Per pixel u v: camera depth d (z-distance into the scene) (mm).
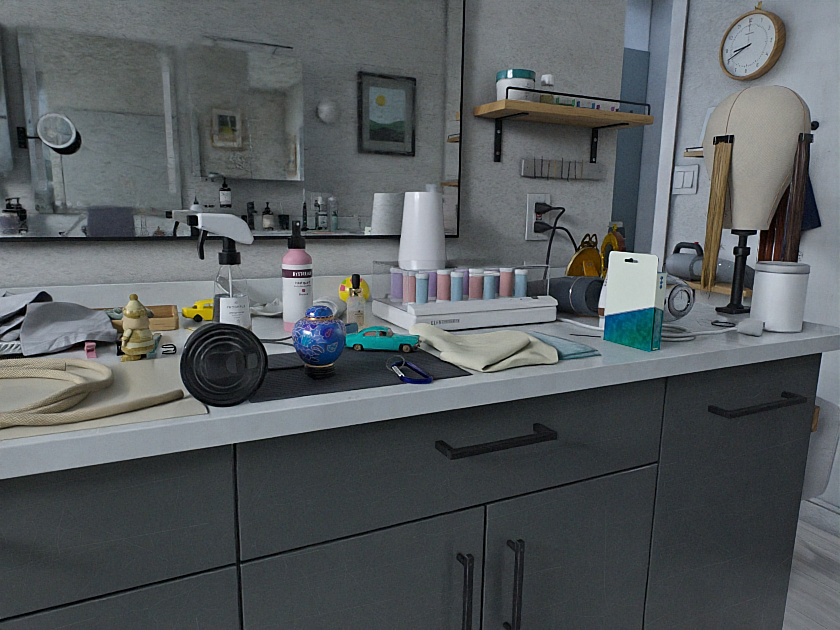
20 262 1036
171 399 628
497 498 798
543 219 1511
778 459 1077
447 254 1412
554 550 863
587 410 844
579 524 877
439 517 761
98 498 575
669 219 2533
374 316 1146
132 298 781
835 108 1920
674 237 2517
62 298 1060
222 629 655
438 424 735
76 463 538
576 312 1163
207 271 1177
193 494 615
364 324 1067
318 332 693
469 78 1358
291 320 984
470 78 1359
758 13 2080
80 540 574
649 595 979
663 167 2526
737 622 1109
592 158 1548
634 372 837
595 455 867
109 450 548
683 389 928
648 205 3973
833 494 2006
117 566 594
